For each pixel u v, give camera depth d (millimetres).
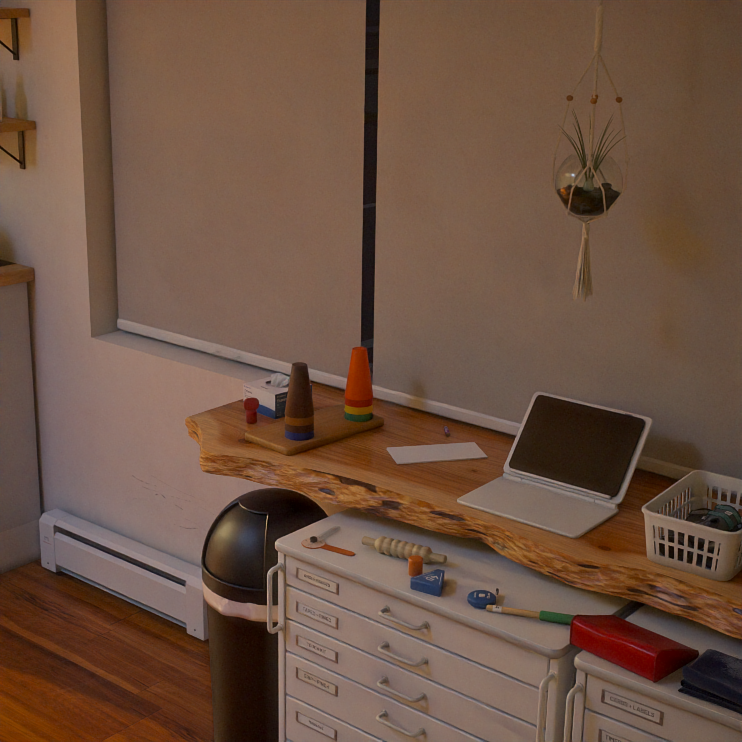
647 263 2622
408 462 2775
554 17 2636
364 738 2570
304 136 3128
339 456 2810
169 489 3605
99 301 3679
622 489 2544
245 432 2945
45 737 3099
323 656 2595
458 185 2874
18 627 3613
